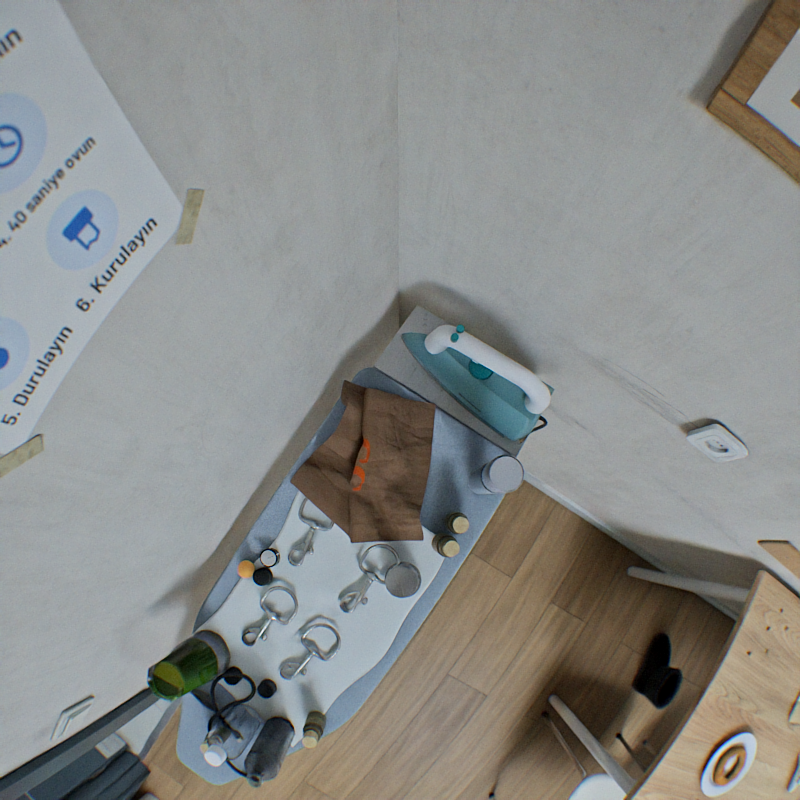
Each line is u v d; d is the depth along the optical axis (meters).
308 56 0.243
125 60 0.140
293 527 0.667
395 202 0.552
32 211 0.151
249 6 0.172
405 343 0.738
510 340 0.732
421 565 0.649
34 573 0.281
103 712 0.567
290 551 0.652
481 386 0.649
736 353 0.390
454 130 0.385
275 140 0.282
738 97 0.167
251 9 0.175
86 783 0.986
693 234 0.312
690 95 0.203
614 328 0.516
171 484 0.448
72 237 0.183
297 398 0.672
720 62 0.164
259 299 0.408
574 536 1.487
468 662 1.399
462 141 0.393
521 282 0.563
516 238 0.488
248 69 0.211
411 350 0.731
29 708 0.332
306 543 0.652
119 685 0.585
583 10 0.195
